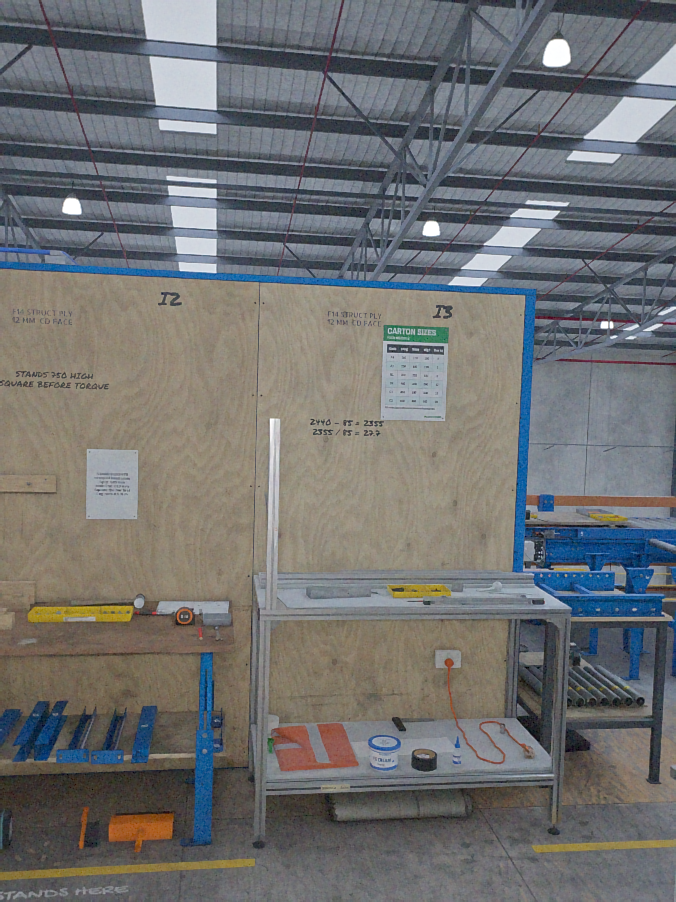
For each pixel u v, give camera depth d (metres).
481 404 3.834
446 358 3.791
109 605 3.575
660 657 3.761
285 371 3.697
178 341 3.622
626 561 5.767
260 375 3.683
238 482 3.704
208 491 3.689
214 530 3.705
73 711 3.678
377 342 3.745
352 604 3.213
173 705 3.738
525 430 3.872
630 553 5.745
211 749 3.142
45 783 3.621
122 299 3.576
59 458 3.589
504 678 3.950
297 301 3.681
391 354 3.755
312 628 3.801
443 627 3.889
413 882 2.969
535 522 5.695
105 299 3.567
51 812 3.378
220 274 3.625
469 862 3.107
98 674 3.681
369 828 3.325
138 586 3.677
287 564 3.763
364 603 3.234
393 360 3.758
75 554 3.629
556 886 2.975
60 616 3.296
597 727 3.746
